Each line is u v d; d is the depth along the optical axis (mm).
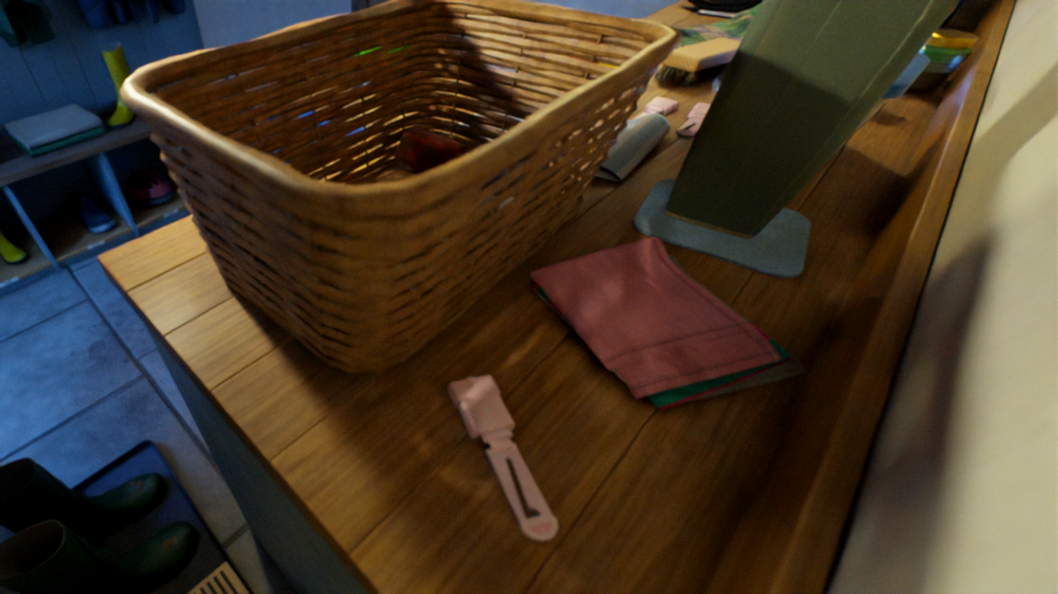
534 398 369
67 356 1610
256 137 484
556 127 296
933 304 320
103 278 1916
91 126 1793
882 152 640
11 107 1845
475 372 390
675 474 320
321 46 488
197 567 1100
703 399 363
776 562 222
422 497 315
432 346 412
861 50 367
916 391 263
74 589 891
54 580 831
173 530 1113
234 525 1176
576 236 523
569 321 414
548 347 407
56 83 1904
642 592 270
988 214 342
